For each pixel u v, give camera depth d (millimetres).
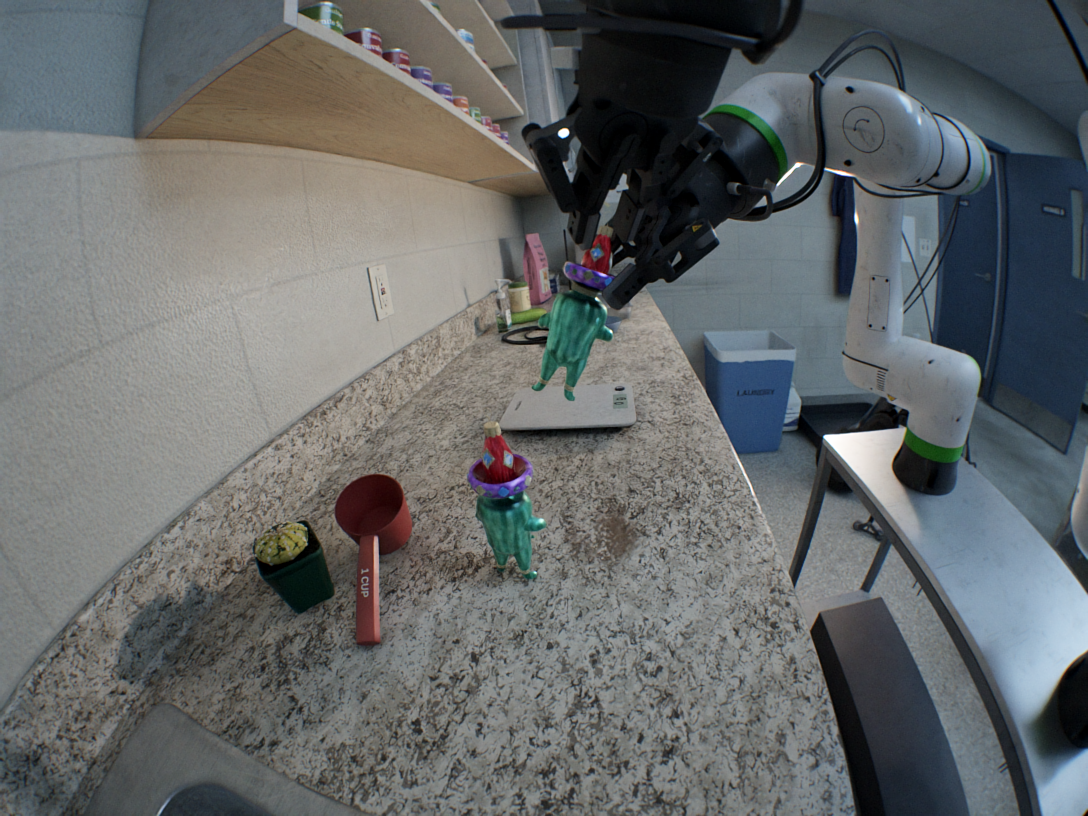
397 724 240
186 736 186
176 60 202
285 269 542
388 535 405
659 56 137
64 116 136
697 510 439
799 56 1519
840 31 1350
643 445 589
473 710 253
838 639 733
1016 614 246
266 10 185
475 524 468
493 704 257
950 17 701
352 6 387
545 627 324
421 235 1009
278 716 233
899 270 556
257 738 208
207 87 233
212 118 301
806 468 1908
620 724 231
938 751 350
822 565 1311
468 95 919
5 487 133
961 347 2554
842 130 249
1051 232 1049
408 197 930
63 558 186
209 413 408
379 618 326
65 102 129
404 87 411
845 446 732
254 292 482
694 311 2286
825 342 2194
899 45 1239
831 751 164
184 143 316
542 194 2089
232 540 404
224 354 433
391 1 405
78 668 153
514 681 276
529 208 2204
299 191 552
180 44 194
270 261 508
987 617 275
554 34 1744
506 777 201
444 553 426
